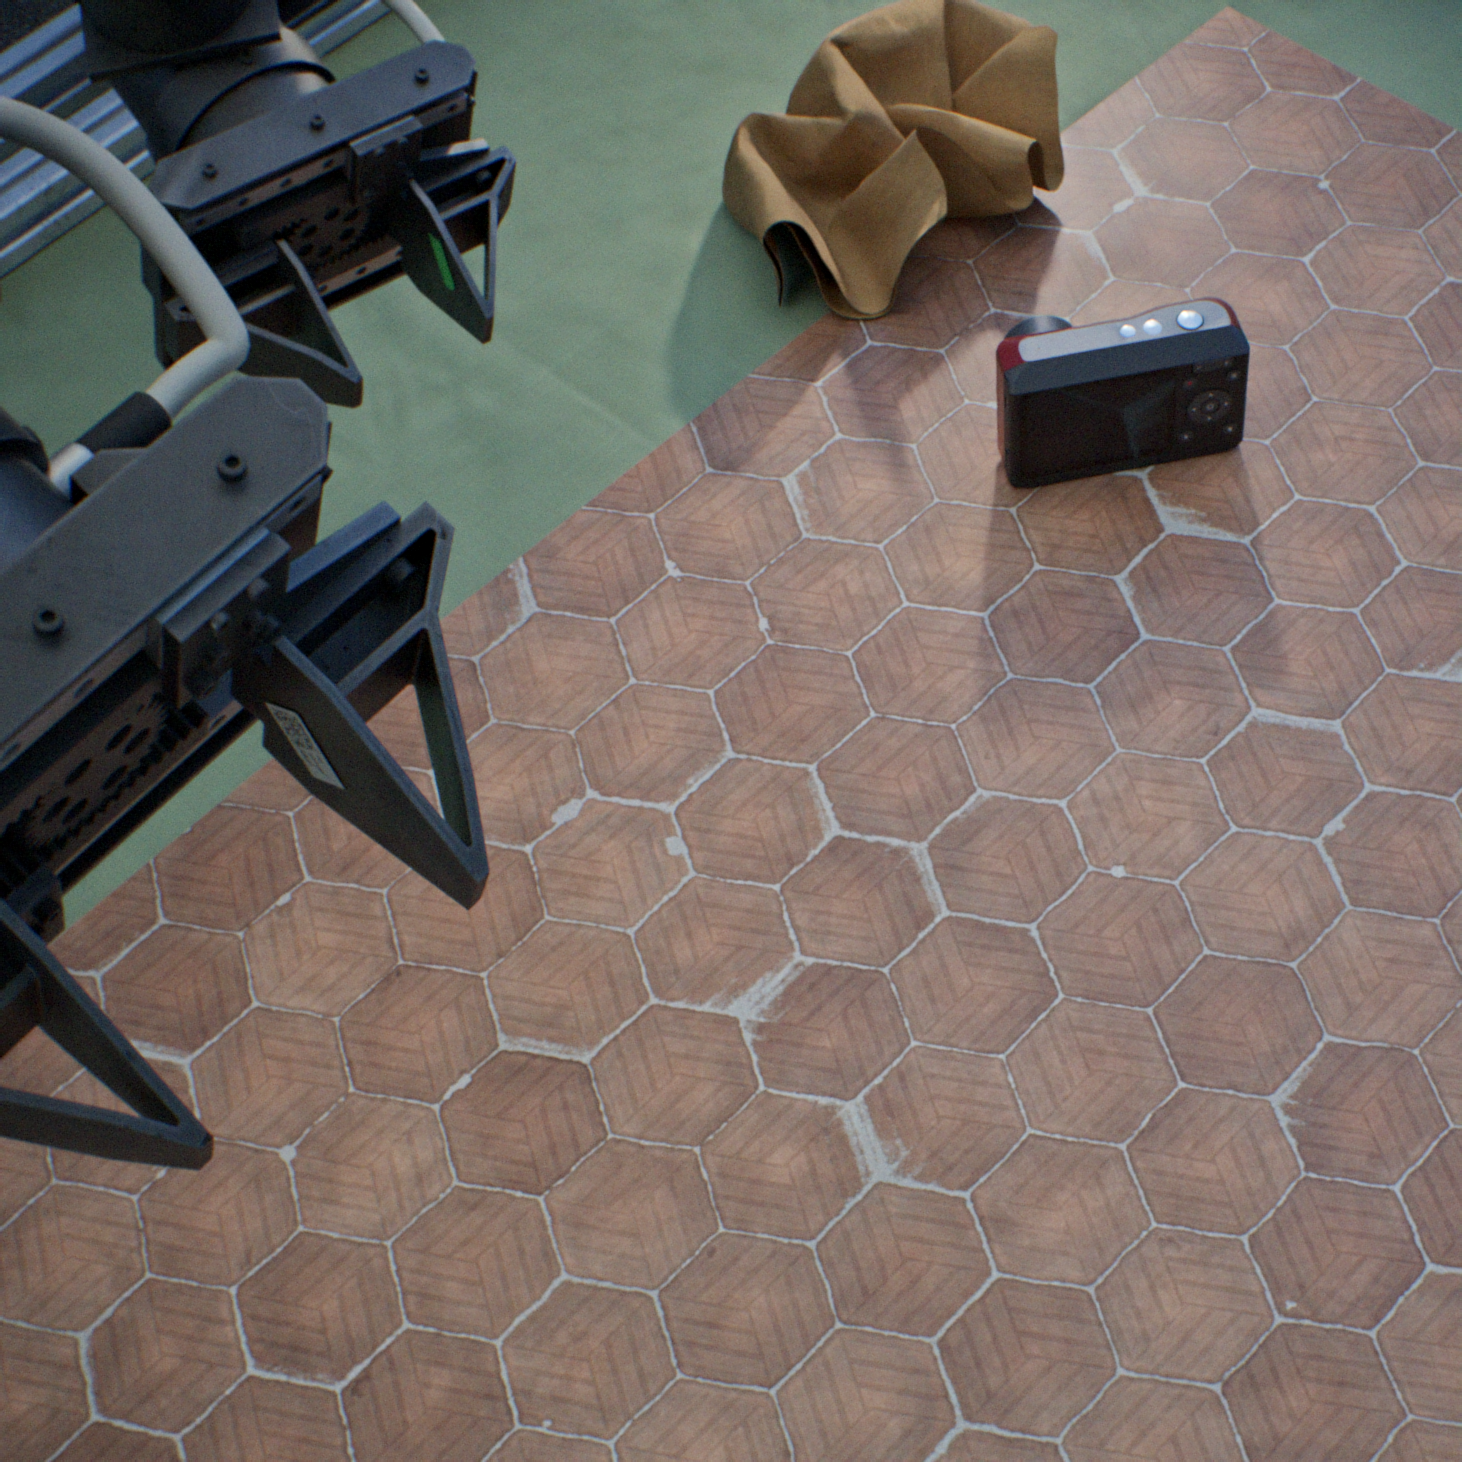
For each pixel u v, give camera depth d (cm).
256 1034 93.0
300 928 95.4
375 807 45.2
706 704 100.7
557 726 100.2
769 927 95.3
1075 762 99.1
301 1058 92.5
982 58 117.8
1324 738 99.6
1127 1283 87.6
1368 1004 93.3
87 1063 43.6
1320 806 97.9
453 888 45.4
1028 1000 93.6
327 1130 90.9
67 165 46.4
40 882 44.4
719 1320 87.0
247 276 83.1
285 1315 87.1
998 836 97.3
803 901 95.9
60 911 45.0
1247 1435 84.7
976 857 96.8
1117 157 117.0
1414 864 96.5
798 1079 91.9
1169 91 119.5
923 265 113.4
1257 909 95.5
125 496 40.9
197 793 99.0
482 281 113.6
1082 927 95.2
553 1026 93.1
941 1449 84.5
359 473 107.7
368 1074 92.1
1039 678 101.2
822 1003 93.6
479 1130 90.9
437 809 98.2
